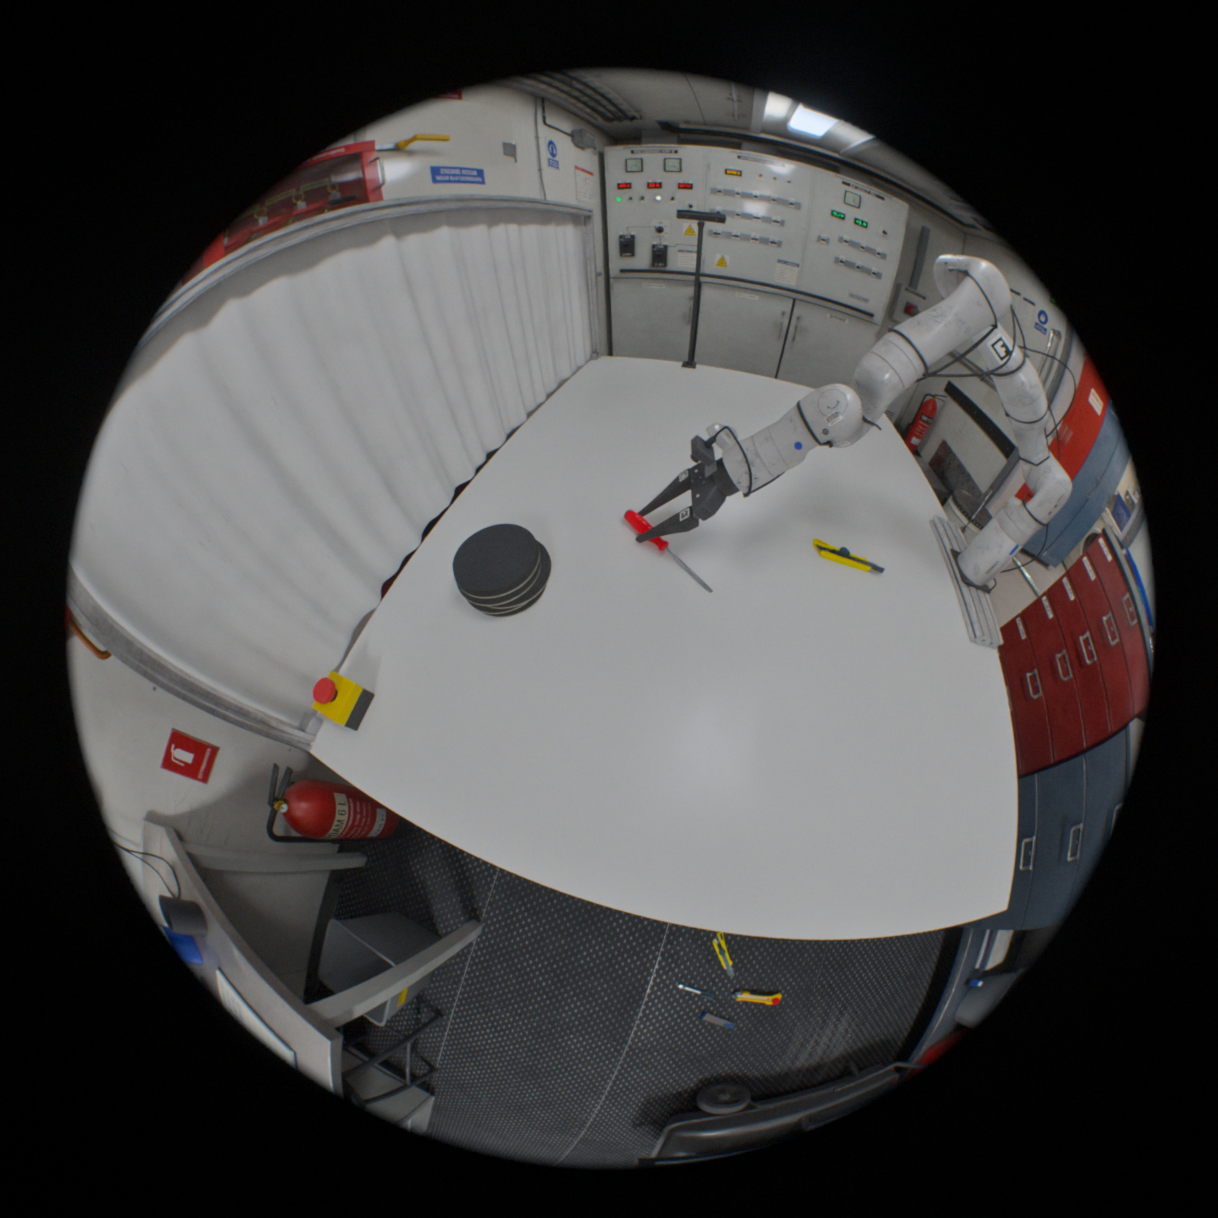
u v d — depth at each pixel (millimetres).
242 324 165
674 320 1963
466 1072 445
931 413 1661
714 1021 581
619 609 535
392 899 802
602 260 1678
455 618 538
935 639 475
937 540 606
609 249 1589
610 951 746
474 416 711
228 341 162
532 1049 540
